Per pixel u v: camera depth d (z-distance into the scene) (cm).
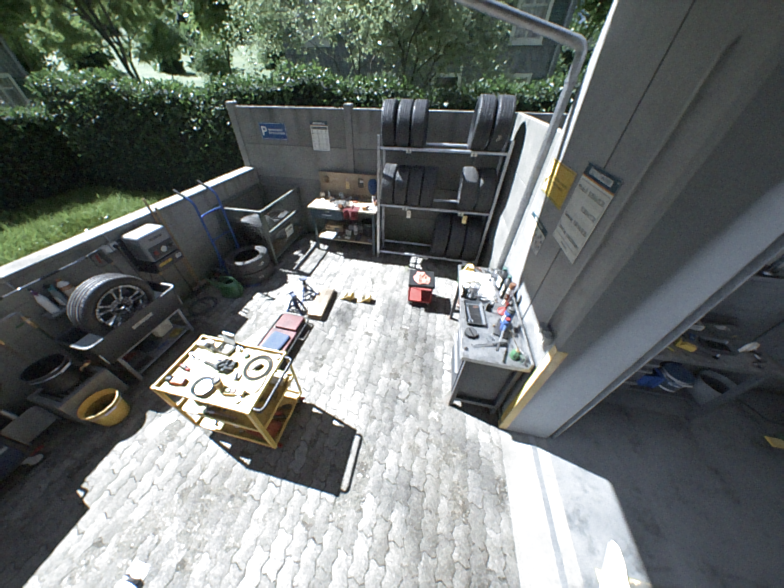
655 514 184.2
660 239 102.5
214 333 315.9
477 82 422.2
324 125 395.1
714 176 86.4
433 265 435.8
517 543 172.6
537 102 421.9
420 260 447.7
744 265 101.5
